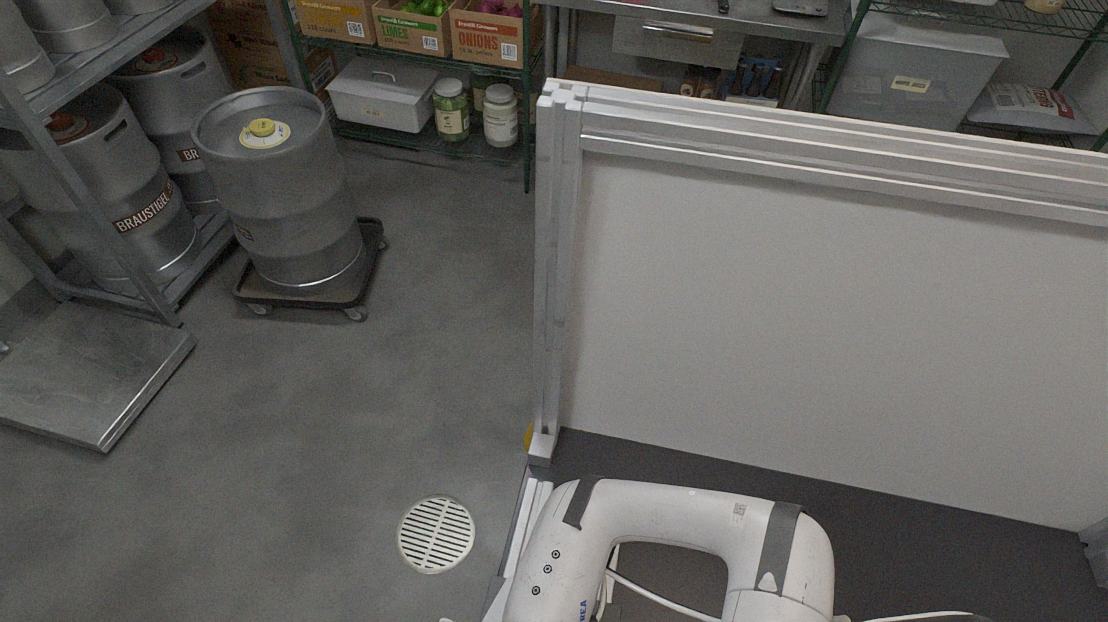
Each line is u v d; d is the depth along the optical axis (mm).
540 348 794
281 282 2095
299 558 1677
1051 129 2013
